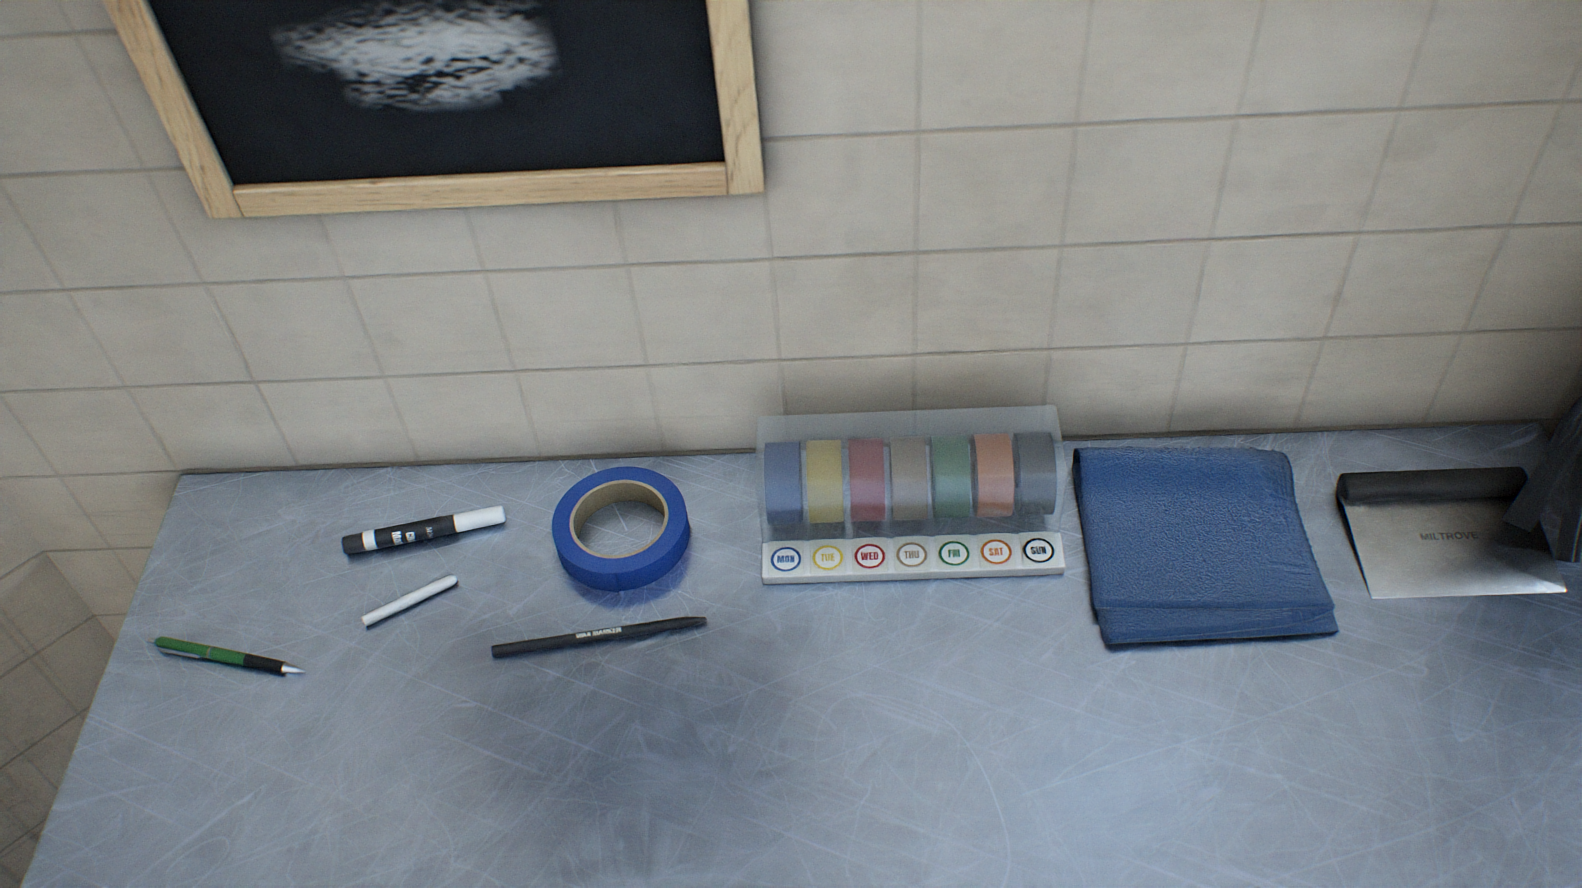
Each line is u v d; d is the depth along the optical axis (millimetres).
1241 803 951
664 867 945
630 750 1006
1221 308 1068
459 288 1051
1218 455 1127
